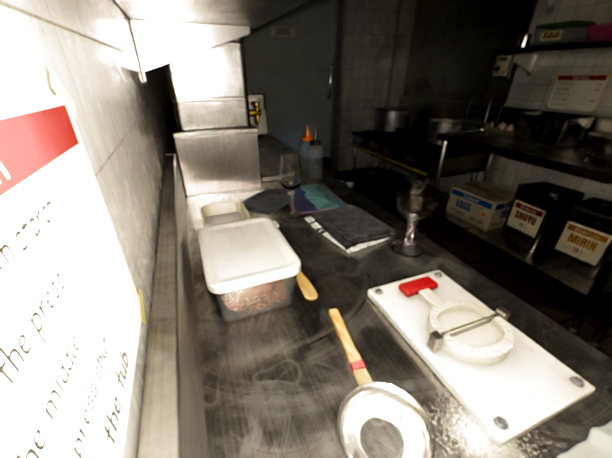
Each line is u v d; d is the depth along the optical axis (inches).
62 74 7.93
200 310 20.52
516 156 61.87
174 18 25.12
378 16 114.54
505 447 13.04
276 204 36.01
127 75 18.79
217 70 35.13
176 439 7.94
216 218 29.93
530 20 75.19
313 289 22.25
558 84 72.19
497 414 13.70
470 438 13.38
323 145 136.40
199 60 34.02
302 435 13.48
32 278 4.81
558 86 72.27
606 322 53.44
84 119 8.99
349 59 117.94
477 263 80.77
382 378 15.99
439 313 18.32
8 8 5.81
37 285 4.91
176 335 11.08
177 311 12.22
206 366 16.63
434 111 107.48
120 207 11.10
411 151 91.41
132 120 17.39
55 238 5.79
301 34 112.11
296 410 14.47
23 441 3.93
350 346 17.42
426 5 103.83
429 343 16.78
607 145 58.09
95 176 8.98
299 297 21.72
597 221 56.61
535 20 74.27
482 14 86.20
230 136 37.81
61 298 5.58
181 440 8.02
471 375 15.46
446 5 96.55
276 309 20.62
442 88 103.92
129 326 9.28
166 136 43.83
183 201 32.37
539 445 13.13
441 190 112.98
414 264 25.45
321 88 124.16
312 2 108.64
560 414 14.32
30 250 4.91
